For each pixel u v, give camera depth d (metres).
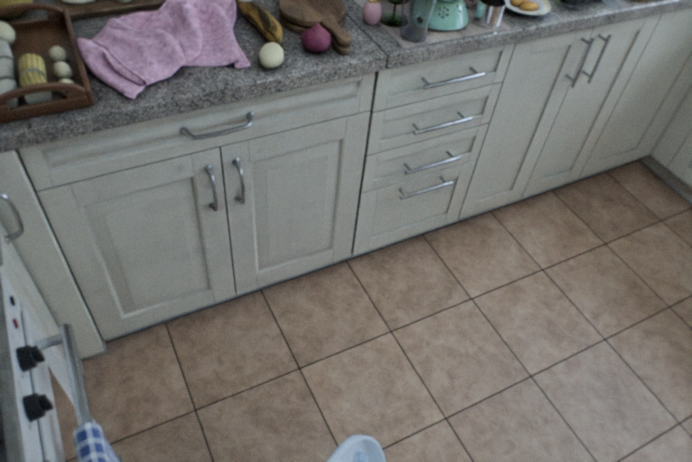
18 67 1.184
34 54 1.141
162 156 1.295
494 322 1.934
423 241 2.164
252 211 1.565
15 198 1.152
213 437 1.591
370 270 2.048
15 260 1.192
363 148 1.592
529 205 2.349
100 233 1.377
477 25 1.482
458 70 1.557
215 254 1.619
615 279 2.108
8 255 1.147
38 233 1.240
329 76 1.306
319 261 1.886
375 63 1.342
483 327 1.917
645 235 2.282
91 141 1.192
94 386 1.665
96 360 1.723
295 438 1.608
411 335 1.873
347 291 1.976
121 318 1.627
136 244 1.452
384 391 1.729
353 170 1.639
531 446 1.644
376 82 1.443
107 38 1.256
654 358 1.883
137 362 1.729
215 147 1.352
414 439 1.633
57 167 1.196
